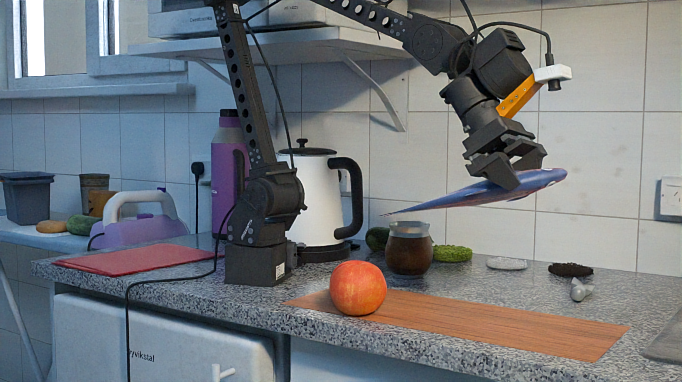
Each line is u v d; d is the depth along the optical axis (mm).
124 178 2172
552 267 1304
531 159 953
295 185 1217
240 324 1181
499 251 1495
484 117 931
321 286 1207
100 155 2231
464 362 873
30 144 2449
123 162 2169
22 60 2570
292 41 1283
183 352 1171
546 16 1400
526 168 956
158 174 2082
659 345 879
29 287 2521
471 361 868
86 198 2022
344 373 1029
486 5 1469
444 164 1552
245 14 1353
